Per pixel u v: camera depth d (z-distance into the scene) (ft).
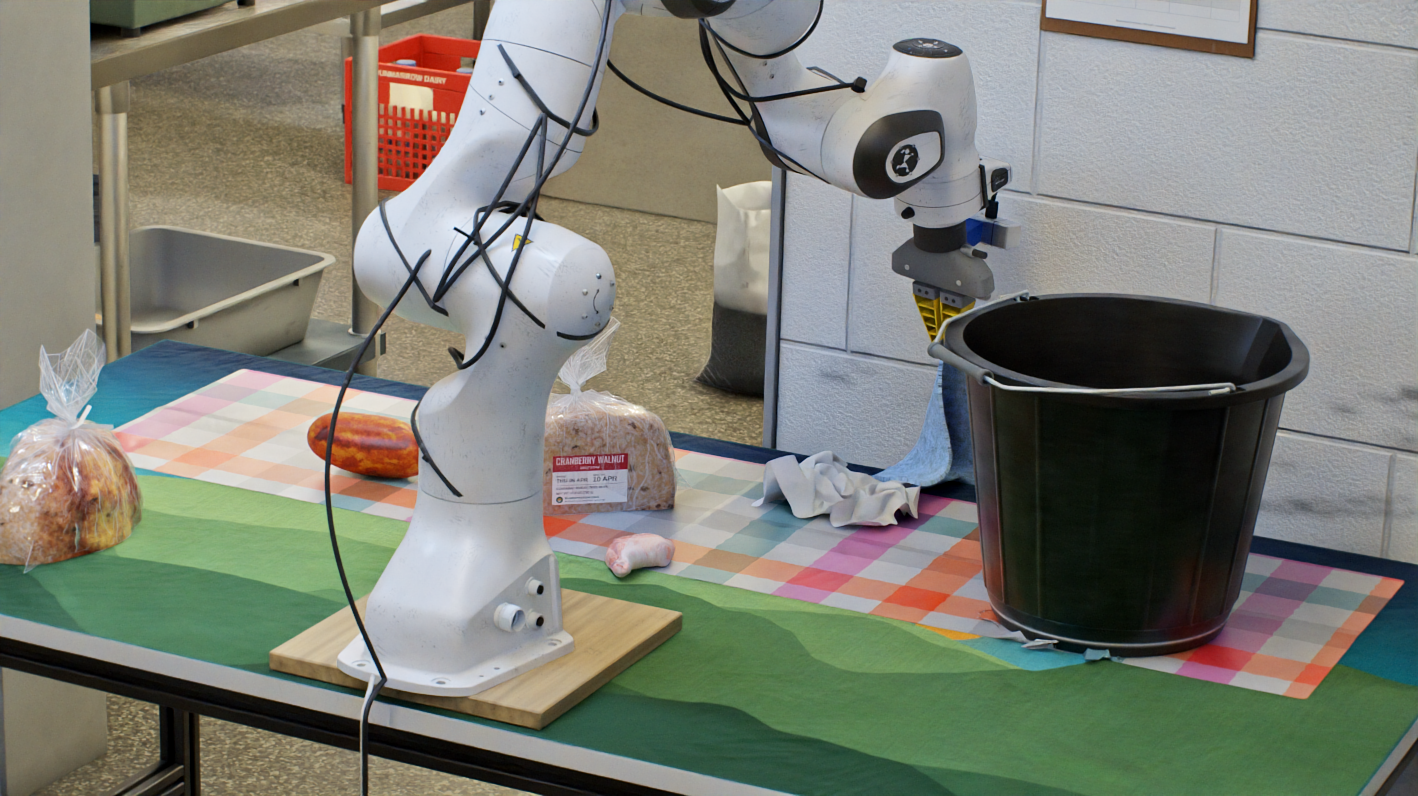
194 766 13.583
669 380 20.898
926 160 11.082
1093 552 10.205
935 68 11.081
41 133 14.213
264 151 26.084
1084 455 10.089
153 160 25.724
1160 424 10.018
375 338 18.168
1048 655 10.378
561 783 9.741
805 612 10.661
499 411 9.867
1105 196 11.680
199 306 18.402
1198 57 11.398
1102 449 10.063
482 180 9.886
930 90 11.089
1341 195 11.284
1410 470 11.409
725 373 20.675
